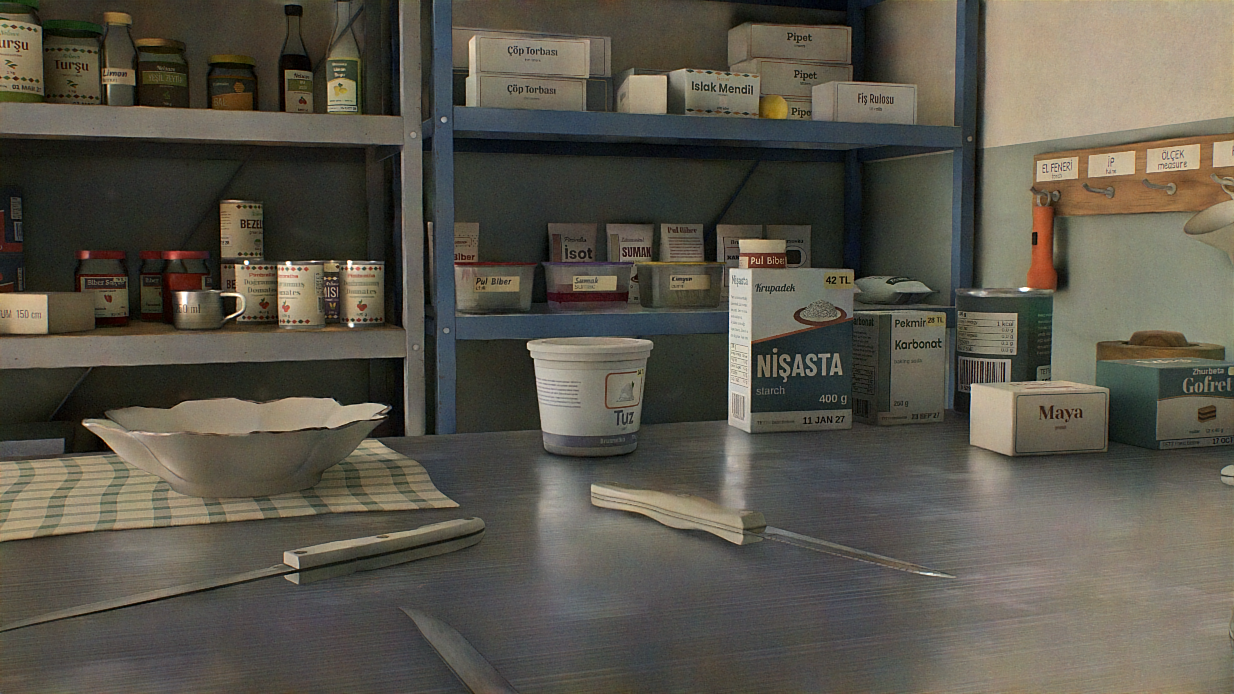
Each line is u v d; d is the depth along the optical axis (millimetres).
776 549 636
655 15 2533
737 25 2597
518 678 444
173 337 1847
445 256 1977
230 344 1876
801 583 571
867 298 2398
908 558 618
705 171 2596
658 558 618
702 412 2635
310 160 2311
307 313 1967
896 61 2586
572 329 2059
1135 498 768
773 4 2610
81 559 615
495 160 2442
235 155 2265
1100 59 2015
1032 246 2090
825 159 2679
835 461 902
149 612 525
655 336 2585
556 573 589
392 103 2338
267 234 2305
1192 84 1833
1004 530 680
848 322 1055
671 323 2119
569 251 2397
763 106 2273
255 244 2201
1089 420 937
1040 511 729
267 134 1872
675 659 465
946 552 630
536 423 2510
